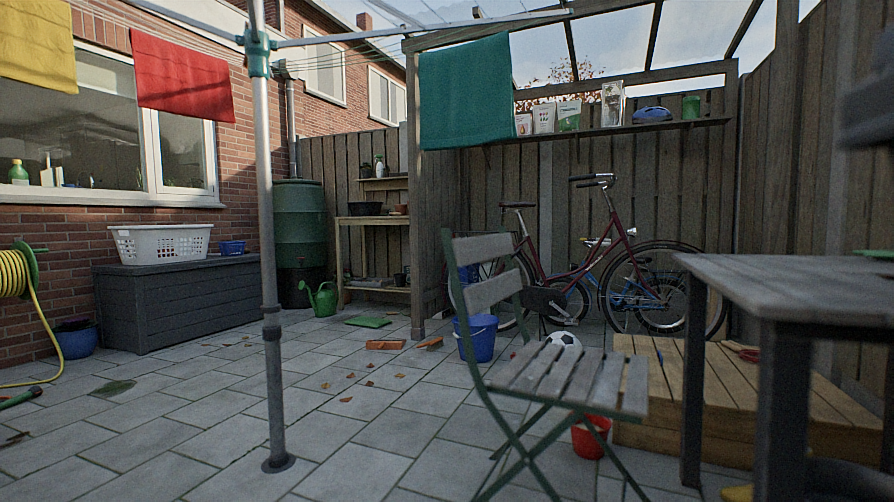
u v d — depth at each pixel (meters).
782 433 0.573
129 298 2.507
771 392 0.575
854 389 1.436
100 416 1.728
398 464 1.359
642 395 0.862
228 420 1.678
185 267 2.737
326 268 4.350
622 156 3.078
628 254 2.434
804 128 1.811
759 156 2.358
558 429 0.865
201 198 3.459
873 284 0.663
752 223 2.457
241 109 3.765
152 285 2.562
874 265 0.904
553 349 1.171
